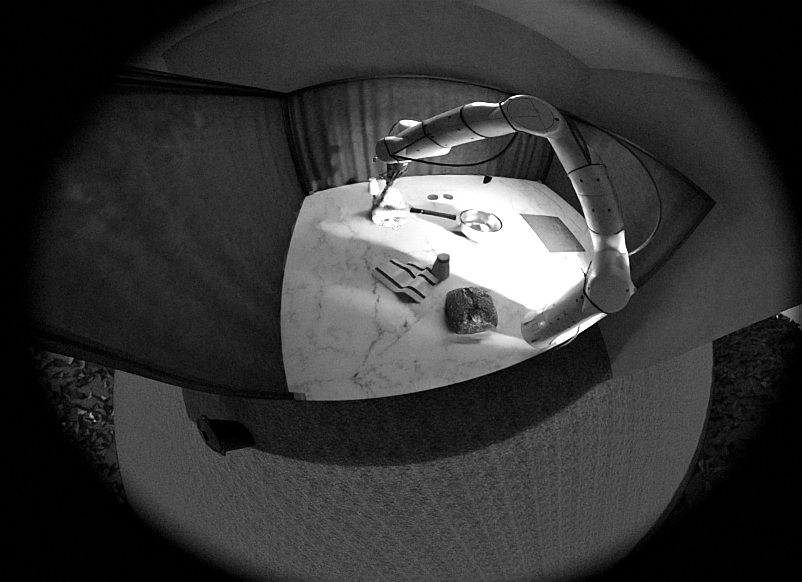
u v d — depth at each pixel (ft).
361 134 2.666
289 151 2.380
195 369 0.496
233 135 0.673
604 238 0.863
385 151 1.372
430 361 1.813
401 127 1.408
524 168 3.946
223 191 0.974
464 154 3.501
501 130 0.733
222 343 0.914
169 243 0.427
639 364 2.344
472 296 1.913
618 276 0.731
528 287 2.285
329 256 2.549
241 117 0.572
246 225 1.509
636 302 2.971
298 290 2.248
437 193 3.448
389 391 1.631
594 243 1.043
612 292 0.804
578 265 2.526
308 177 3.233
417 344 1.915
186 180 0.401
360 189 3.585
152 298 0.279
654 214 1.196
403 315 2.092
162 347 0.274
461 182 3.792
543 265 2.495
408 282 2.301
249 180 1.404
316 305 2.139
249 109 0.575
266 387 1.225
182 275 0.596
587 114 1.379
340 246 2.649
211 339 0.797
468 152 3.459
